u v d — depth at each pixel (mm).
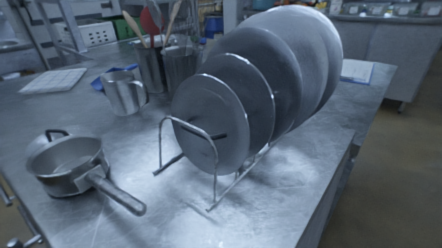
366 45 2238
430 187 1552
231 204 404
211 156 453
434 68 3416
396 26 2040
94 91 855
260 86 411
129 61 1343
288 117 461
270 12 526
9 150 563
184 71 663
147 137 588
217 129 426
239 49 494
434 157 1798
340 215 1391
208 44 1624
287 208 393
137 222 380
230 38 497
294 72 430
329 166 475
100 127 638
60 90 871
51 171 479
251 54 479
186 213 392
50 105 768
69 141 493
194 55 653
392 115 2344
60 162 496
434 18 1860
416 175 1645
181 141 494
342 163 551
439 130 2097
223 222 375
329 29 520
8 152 557
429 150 1869
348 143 537
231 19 3228
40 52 2734
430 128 2128
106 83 626
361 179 1628
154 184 451
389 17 2020
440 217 1366
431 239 1257
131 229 370
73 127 624
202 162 470
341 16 2235
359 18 2153
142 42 806
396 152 1860
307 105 490
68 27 1477
